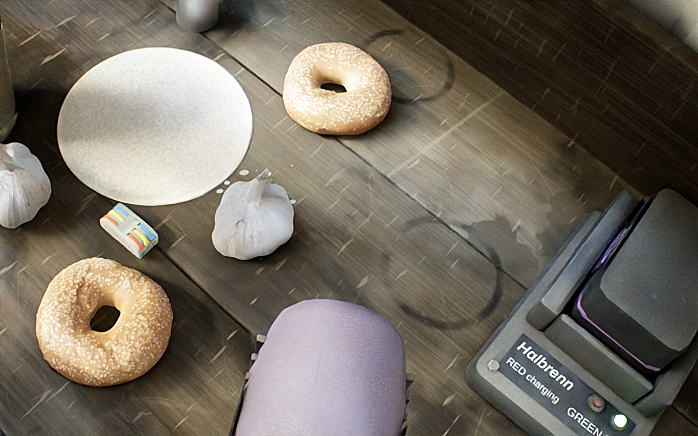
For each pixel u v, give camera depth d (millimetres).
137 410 471
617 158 625
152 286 495
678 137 569
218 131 590
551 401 491
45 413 458
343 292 540
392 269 556
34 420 455
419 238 574
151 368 487
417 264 562
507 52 634
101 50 614
